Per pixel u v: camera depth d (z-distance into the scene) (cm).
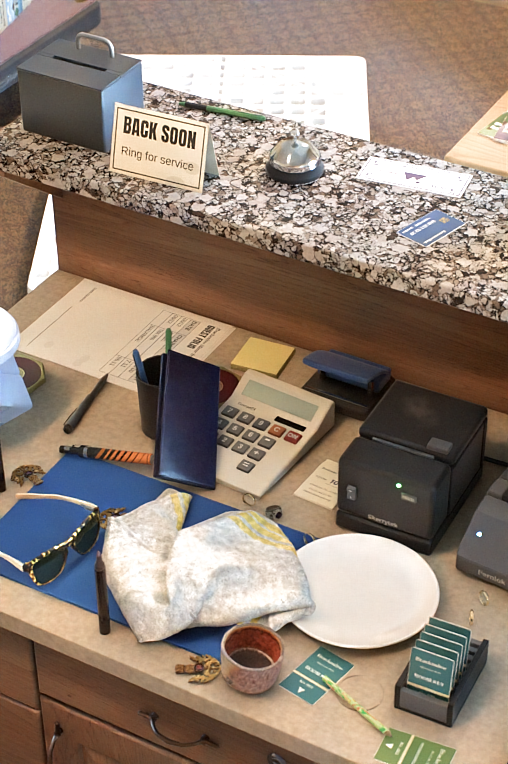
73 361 264.6
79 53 256.2
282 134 257.5
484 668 213.1
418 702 205.5
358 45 521.3
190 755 222.1
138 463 242.2
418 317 252.5
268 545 227.4
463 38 524.6
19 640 227.7
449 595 223.4
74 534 225.8
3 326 238.8
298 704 208.7
